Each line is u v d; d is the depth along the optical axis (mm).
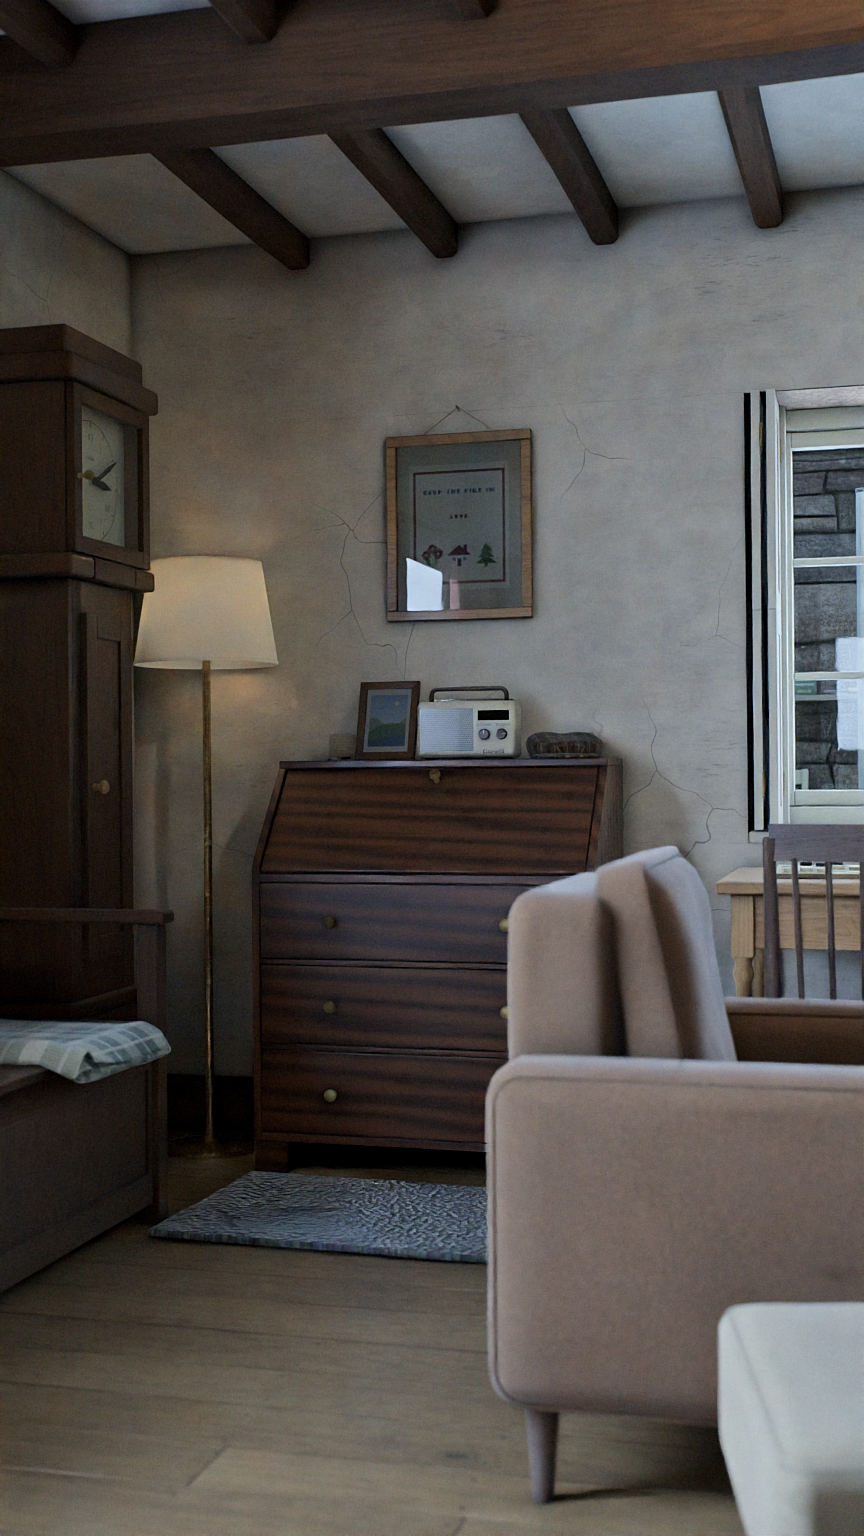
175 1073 4751
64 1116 3351
